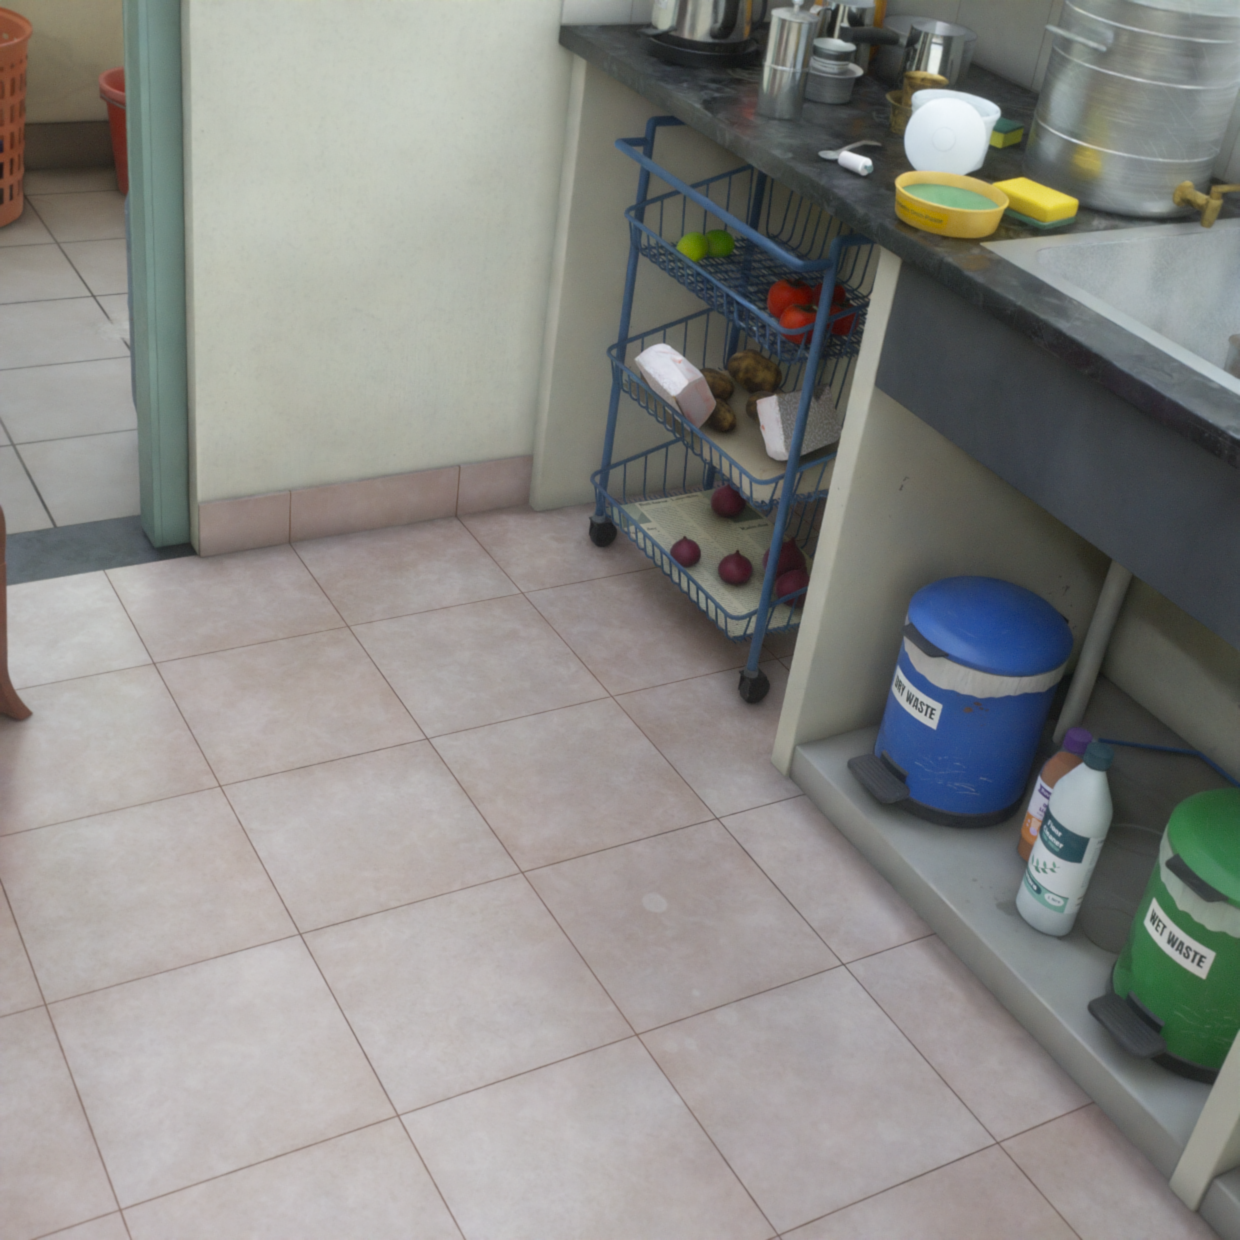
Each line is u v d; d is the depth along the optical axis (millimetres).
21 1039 1891
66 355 3308
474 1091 1908
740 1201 1826
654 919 2178
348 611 2682
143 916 2072
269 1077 1889
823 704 2413
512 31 2545
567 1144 1862
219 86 2372
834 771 2388
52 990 1956
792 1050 2018
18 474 2910
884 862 2290
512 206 2707
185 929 2062
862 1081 1991
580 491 3044
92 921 2055
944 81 2296
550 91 2630
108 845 2169
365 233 2605
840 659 2377
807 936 2186
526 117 2634
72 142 4129
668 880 2244
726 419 2600
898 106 2286
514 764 2409
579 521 3010
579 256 2772
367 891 2157
